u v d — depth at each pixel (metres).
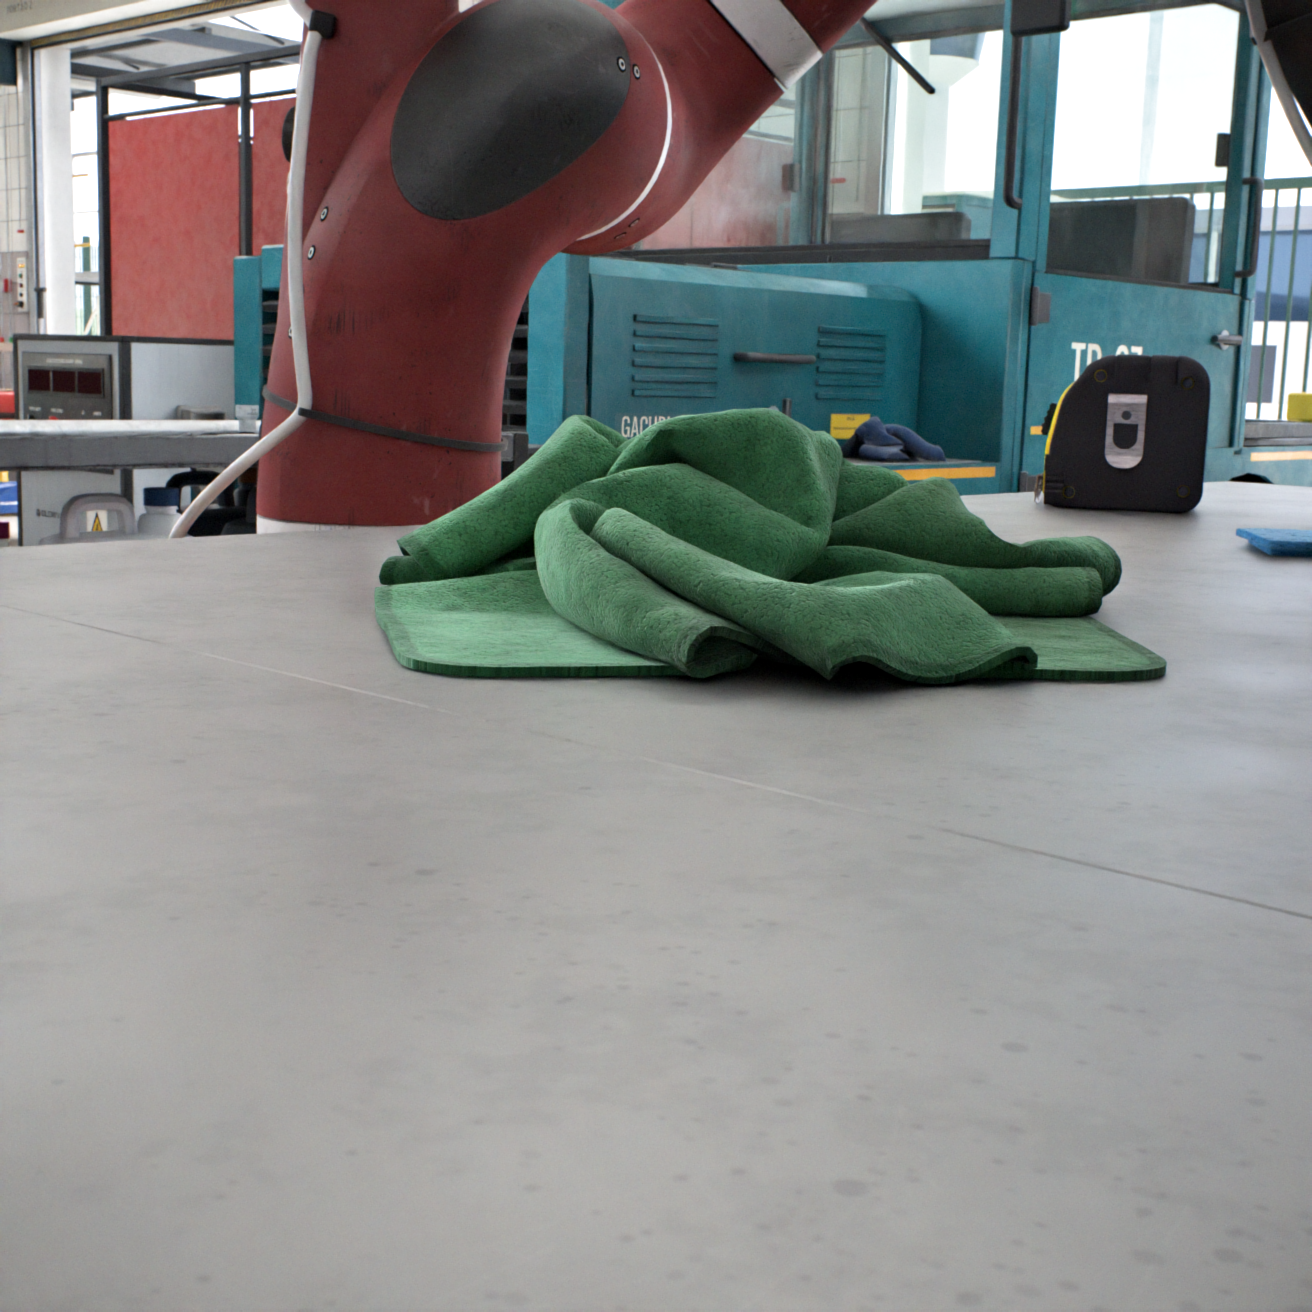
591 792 0.284
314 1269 0.133
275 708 0.344
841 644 0.377
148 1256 0.134
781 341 3.384
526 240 0.914
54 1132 0.154
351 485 0.922
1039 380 3.701
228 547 0.630
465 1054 0.175
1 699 0.344
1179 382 0.930
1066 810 0.282
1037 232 3.624
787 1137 0.158
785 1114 0.163
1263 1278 0.136
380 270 0.891
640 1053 0.176
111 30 10.373
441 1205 0.143
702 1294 0.131
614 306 3.046
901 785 0.296
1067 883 0.241
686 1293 0.131
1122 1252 0.139
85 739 0.311
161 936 0.207
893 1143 0.157
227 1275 0.131
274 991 0.190
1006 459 3.633
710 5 1.065
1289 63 0.919
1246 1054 0.181
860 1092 0.168
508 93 0.878
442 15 0.931
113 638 0.422
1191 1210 0.146
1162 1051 0.181
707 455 0.484
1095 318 3.833
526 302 3.039
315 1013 0.184
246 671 0.383
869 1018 0.188
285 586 0.527
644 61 0.949
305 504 0.932
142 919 0.213
